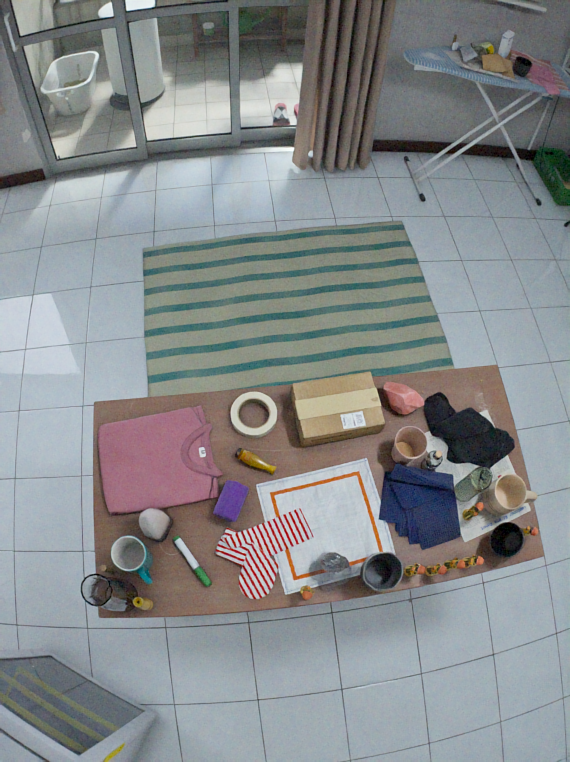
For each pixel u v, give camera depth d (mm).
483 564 1158
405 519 1198
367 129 2508
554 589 1789
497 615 1753
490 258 2531
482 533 1193
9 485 1938
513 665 1653
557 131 2726
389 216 2626
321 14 1874
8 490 1928
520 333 2330
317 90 2434
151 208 2611
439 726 1554
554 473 2018
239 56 2341
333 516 1212
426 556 1170
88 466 1994
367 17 1884
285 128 2804
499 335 2321
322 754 1513
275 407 1309
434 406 1318
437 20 2075
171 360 2209
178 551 1165
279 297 2368
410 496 1211
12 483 1943
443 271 2475
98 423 1301
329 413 1256
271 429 1300
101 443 1260
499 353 2277
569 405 2165
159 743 1513
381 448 1293
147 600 1057
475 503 1228
